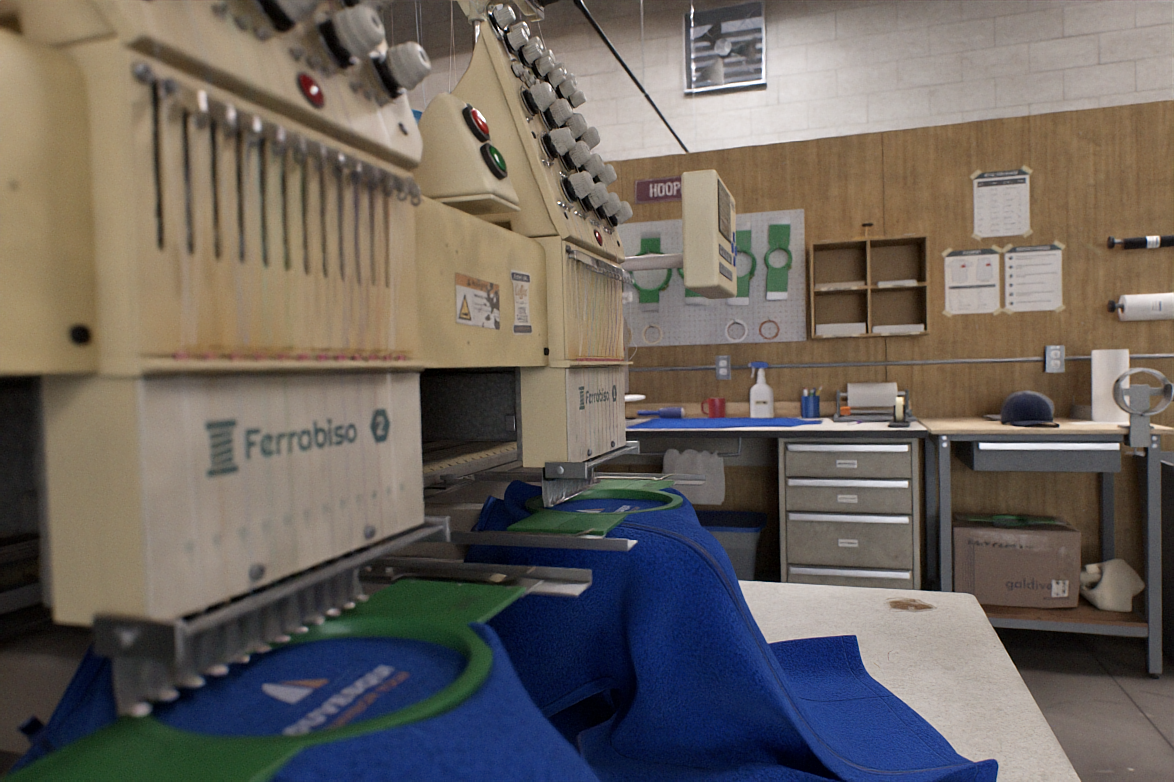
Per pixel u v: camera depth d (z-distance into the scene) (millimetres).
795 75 5748
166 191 317
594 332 865
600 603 778
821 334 3486
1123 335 3327
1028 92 5298
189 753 307
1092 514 3385
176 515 319
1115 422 3060
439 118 654
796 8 5729
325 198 416
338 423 422
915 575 2934
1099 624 2884
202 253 334
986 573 3092
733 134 5897
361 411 443
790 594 1415
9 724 475
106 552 312
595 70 6203
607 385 909
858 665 1031
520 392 796
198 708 377
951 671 1047
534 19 1106
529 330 737
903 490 2935
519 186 791
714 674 727
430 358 559
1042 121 3390
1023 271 3431
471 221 628
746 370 3808
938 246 3531
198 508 329
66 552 319
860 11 5599
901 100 5538
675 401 3919
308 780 293
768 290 3679
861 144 3614
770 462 3733
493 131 797
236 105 354
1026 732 871
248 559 357
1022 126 3414
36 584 537
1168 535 2967
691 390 3892
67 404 316
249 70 358
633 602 737
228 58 346
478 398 869
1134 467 3332
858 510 2985
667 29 6019
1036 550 3030
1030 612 2992
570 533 716
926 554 3547
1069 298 3383
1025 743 846
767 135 5823
